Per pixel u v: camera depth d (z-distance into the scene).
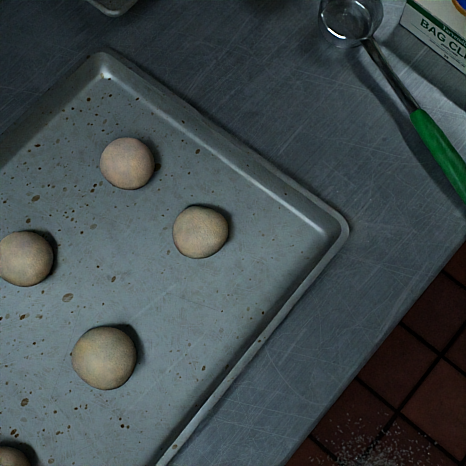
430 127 0.743
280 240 0.719
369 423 1.530
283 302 0.681
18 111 0.776
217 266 0.709
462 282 1.642
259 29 0.813
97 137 0.763
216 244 0.692
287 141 0.761
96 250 0.716
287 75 0.791
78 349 0.649
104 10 0.783
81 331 0.687
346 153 0.755
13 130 0.739
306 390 0.666
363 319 0.690
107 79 0.789
